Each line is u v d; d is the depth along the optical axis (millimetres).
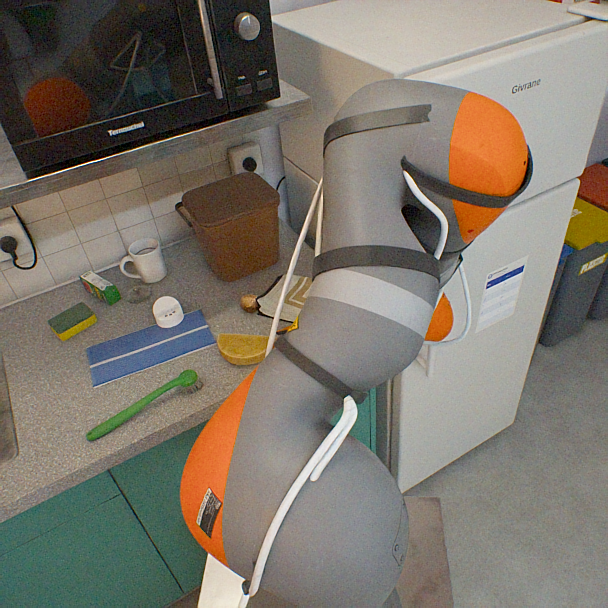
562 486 1860
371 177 565
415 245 555
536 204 1297
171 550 1390
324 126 1264
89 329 1305
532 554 1698
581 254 1993
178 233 1547
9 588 1151
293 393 522
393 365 539
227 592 833
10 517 987
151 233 1503
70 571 1225
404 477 1772
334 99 1175
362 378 536
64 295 1413
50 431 1081
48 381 1185
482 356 1587
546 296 1588
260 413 522
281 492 478
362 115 578
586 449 1960
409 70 968
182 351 1218
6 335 1311
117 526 1224
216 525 501
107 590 1341
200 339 1244
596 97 1189
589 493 1834
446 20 1174
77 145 906
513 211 1266
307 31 1192
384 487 506
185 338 1250
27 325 1333
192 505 528
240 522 484
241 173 1427
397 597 787
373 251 530
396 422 1584
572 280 2080
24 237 1288
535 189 1261
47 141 879
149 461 1159
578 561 1672
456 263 779
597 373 2217
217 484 508
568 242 1982
